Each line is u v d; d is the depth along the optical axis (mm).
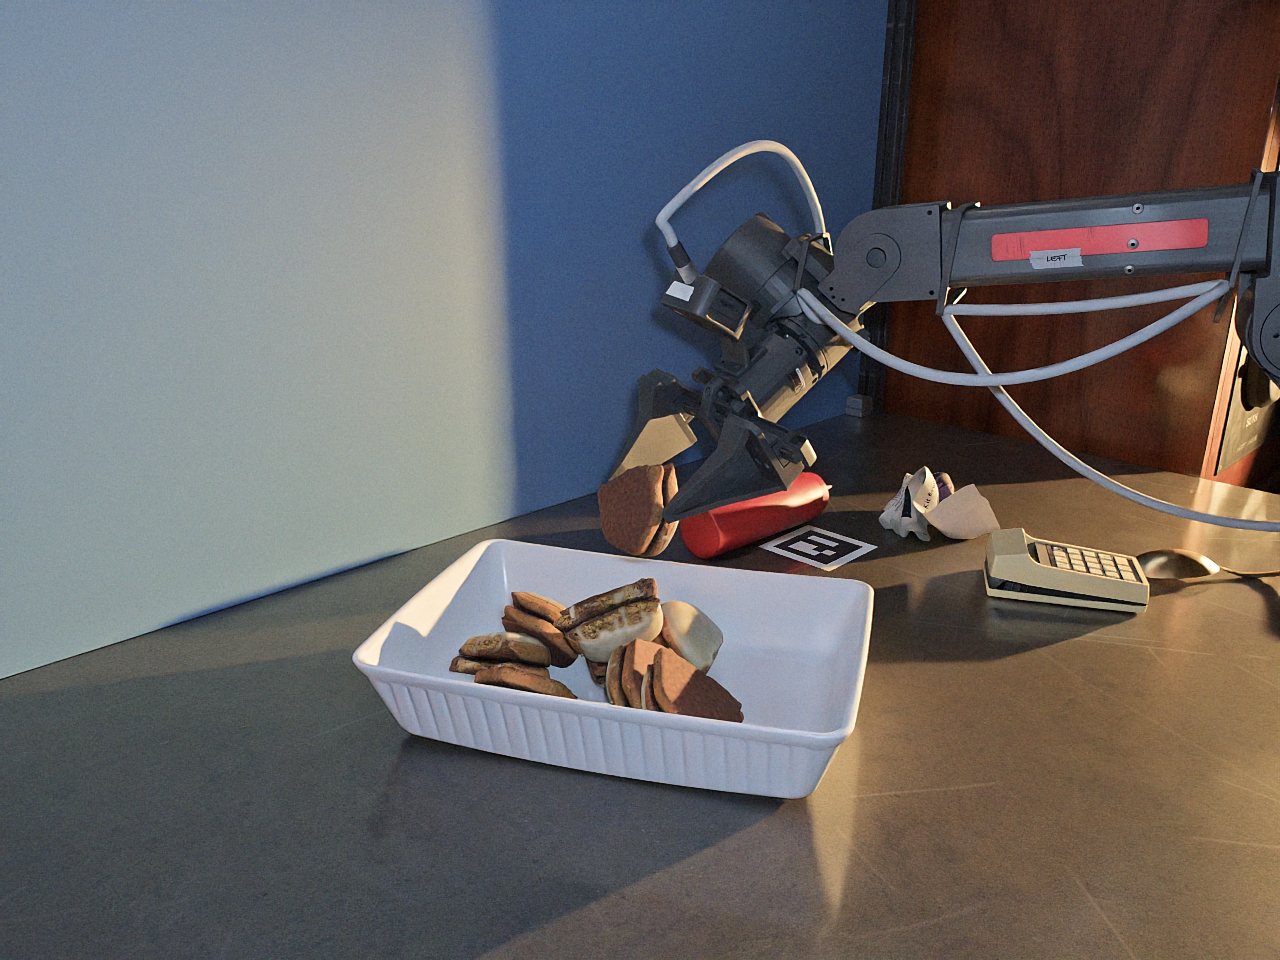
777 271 708
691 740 607
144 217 757
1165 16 1198
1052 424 1408
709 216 1205
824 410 1483
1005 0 1324
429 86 901
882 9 1355
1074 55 1279
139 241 758
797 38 1244
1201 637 844
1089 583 886
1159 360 1289
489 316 1007
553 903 543
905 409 1569
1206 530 1079
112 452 780
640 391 740
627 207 1107
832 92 1320
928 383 1530
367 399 930
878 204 1439
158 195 760
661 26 1081
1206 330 1243
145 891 549
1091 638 841
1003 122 1361
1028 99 1331
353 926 526
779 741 587
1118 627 860
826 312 657
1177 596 920
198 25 753
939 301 655
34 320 721
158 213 763
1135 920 536
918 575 959
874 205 1443
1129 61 1236
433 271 948
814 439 1394
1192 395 1271
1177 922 534
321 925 527
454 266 964
